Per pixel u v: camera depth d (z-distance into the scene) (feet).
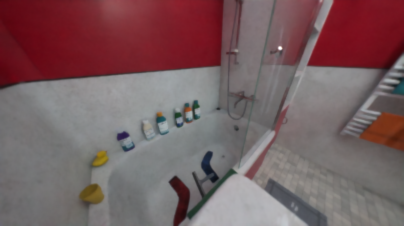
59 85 1.546
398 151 2.682
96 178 1.859
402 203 2.909
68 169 1.475
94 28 1.580
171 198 2.716
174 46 2.433
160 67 2.387
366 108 2.665
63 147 1.571
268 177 3.637
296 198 3.069
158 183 3.005
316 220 2.656
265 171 3.828
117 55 1.848
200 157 3.819
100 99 1.897
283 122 4.461
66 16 1.393
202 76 3.300
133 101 2.260
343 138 3.321
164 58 2.378
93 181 1.814
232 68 3.365
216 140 4.380
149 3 1.893
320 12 2.794
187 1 2.292
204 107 3.870
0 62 1.167
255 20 2.484
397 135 2.433
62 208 1.146
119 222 1.528
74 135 1.805
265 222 0.678
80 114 1.793
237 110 3.792
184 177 3.193
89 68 1.683
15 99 1.180
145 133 2.533
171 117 3.052
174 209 2.518
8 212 0.754
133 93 2.208
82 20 1.486
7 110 1.049
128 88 2.120
